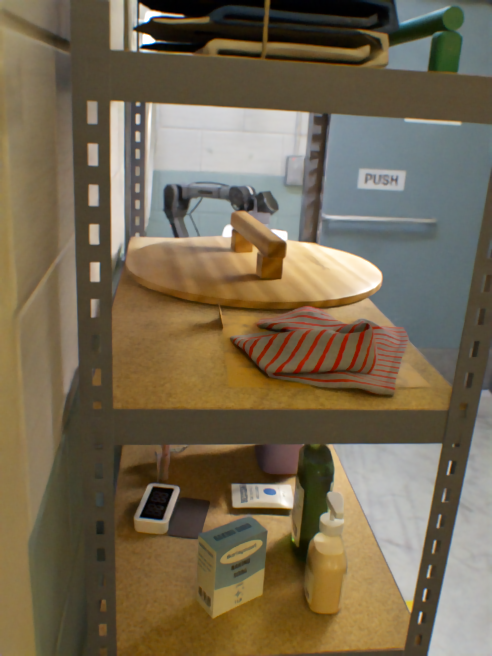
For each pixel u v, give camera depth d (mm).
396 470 3019
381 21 693
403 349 913
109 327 672
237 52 677
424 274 3621
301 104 620
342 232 3490
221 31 712
